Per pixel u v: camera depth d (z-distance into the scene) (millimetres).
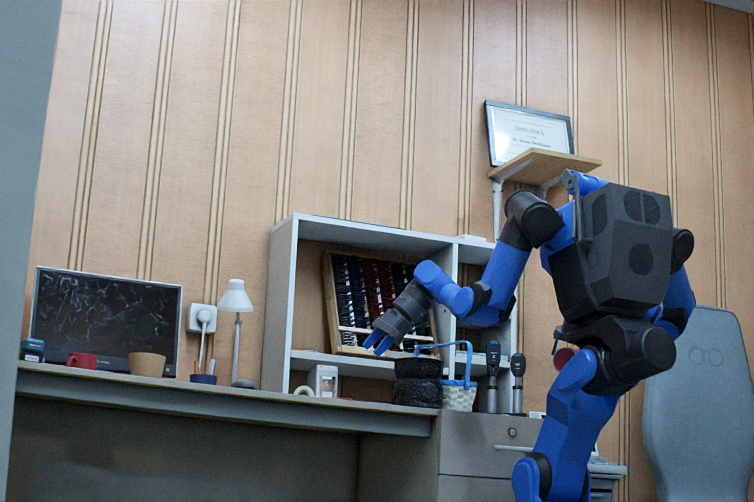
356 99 4622
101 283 3946
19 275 432
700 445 4464
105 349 3871
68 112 4203
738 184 5165
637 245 3352
